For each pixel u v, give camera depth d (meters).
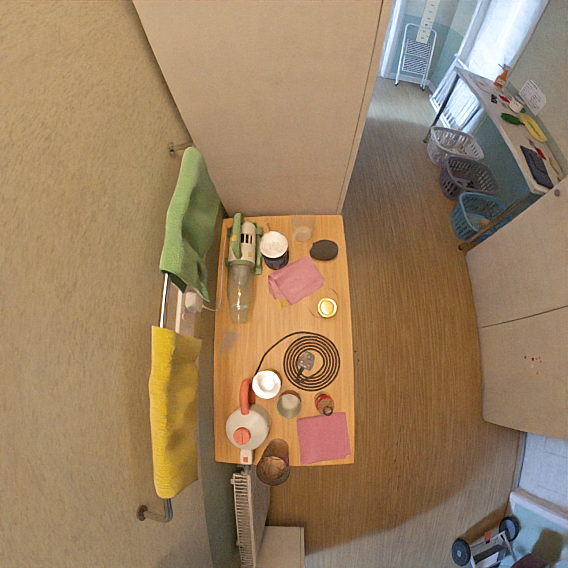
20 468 0.104
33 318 0.169
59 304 0.208
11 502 0.071
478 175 1.802
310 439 0.647
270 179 0.704
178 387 0.368
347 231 1.790
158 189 0.427
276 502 1.311
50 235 0.191
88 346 0.252
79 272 0.242
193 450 0.377
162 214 0.451
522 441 1.279
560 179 0.878
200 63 0.333
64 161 0.193
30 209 0.158
